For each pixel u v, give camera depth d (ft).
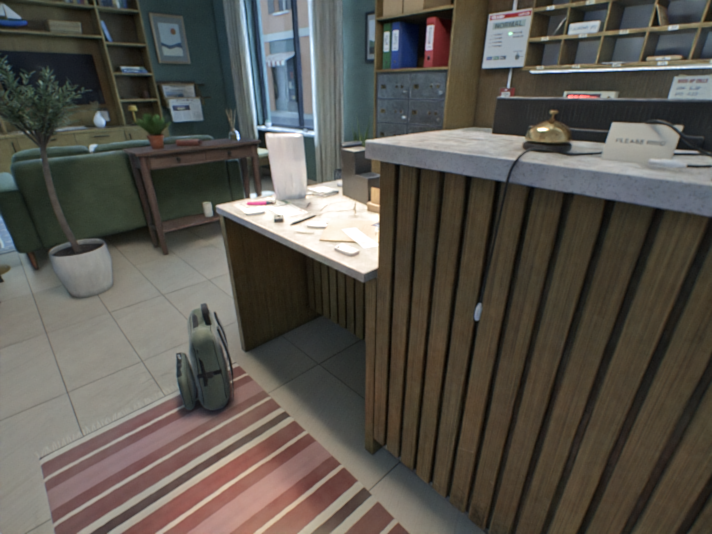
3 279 8.821
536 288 2.370
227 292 8.184
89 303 7.805
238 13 15.640
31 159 8.693
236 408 5.197
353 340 6.600
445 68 8.995
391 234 3.154
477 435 3.133
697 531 2.114
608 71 7.842
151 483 4.223
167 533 3.748
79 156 9.055
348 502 4.015
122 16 15.782
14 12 13.642
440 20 9.055
